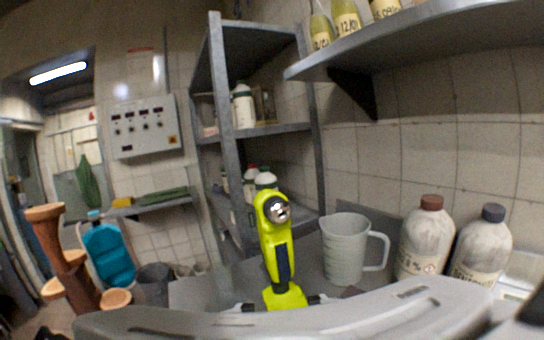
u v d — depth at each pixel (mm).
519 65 115
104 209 3230
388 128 455
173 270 1386
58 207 678
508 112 168
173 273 1387
